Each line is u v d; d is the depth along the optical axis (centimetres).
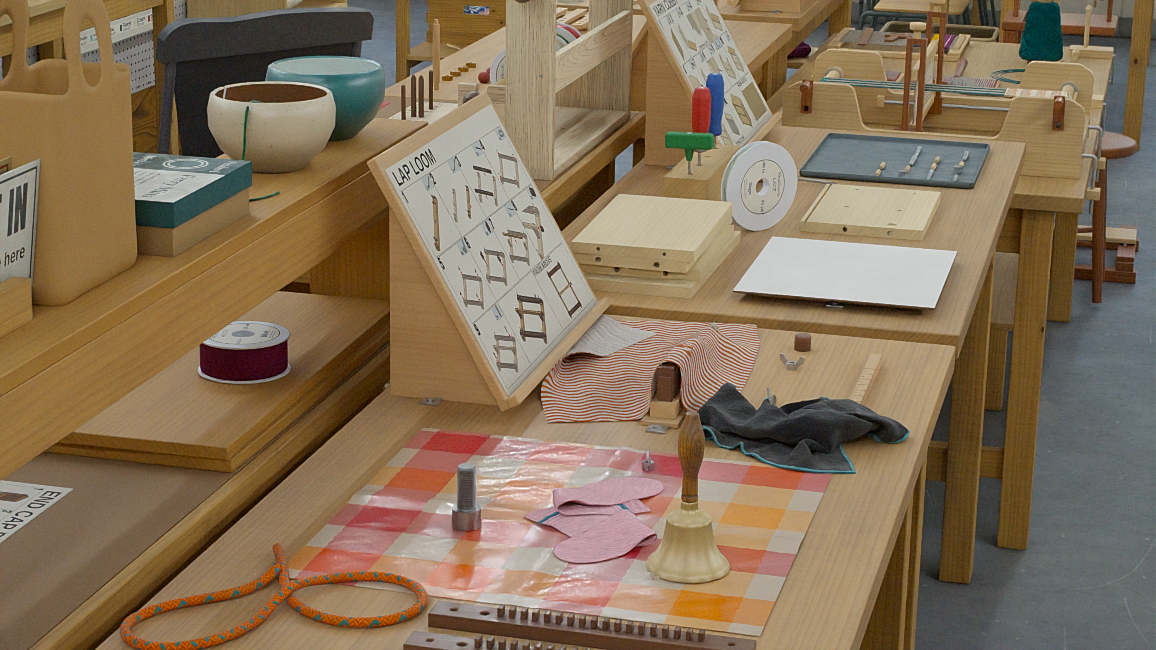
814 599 214.1
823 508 237.0
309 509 234.2
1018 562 448.1
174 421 250.9
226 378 264.2
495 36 525.2
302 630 205.2
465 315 261.2
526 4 357.5
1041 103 443.1
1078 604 428.5
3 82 212.8
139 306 213.4
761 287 313.5
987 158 405.7
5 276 202.1
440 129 278.4
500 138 295.2
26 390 192.9
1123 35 1078.3
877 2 900.9
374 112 281.0
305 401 263.9
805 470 247.0
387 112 416.1
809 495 240.4
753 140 401.8
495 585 215.7
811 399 271.9
